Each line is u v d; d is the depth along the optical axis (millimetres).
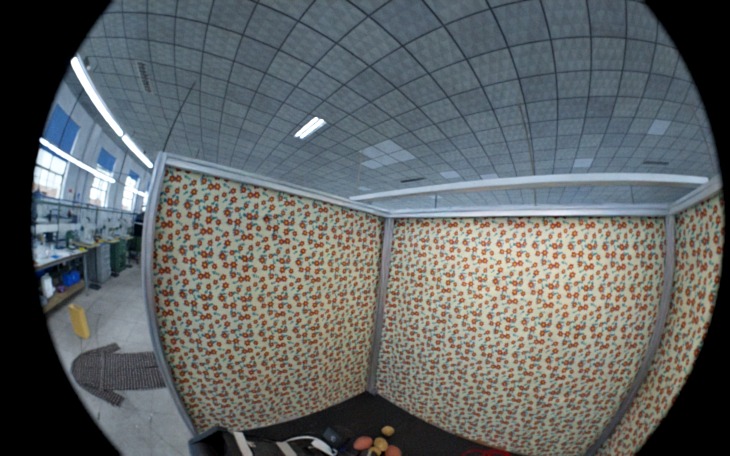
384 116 3480
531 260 501
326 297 694
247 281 493
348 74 2410
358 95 2909
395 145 4633
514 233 556
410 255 838
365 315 834
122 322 796
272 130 4096
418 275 791
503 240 582
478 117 2990
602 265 318
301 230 635
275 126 3920
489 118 2929
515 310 503
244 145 4838
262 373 480
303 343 610
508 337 494
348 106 3235
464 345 599
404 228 890
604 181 213
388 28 1554
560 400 273
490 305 570
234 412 357
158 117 2455
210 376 345
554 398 295
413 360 728
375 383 830
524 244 524
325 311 688
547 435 227
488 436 390
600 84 1054
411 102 2964
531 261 501
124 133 620
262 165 6598
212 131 3795
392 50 1904
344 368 747
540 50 1206
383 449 390
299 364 588
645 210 195
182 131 3446
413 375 708
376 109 3278
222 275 442
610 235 310
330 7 1243
